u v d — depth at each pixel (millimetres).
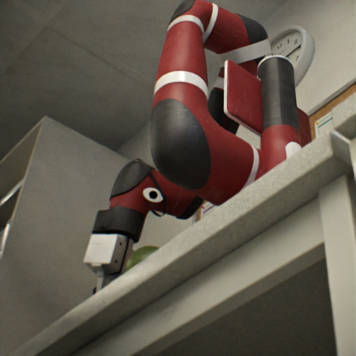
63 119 2620
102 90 2516
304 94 1864
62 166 2216
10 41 2332
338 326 568
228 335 913
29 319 1815
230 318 879
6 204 2164
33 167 2125
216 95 1459
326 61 1864
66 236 2064
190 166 1097
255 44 1459
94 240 1289
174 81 1196
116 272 1280
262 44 1472
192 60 1252
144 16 2276
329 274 609
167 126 1114
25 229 1970
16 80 2464
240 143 1174
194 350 943
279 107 1269
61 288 1945
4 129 2649
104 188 2298
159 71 1250
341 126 632
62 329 911
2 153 2750
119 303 840
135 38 2343
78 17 2269
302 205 706
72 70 2439
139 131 2674
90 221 2169
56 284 1940
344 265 600
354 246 603
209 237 744
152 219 2187
